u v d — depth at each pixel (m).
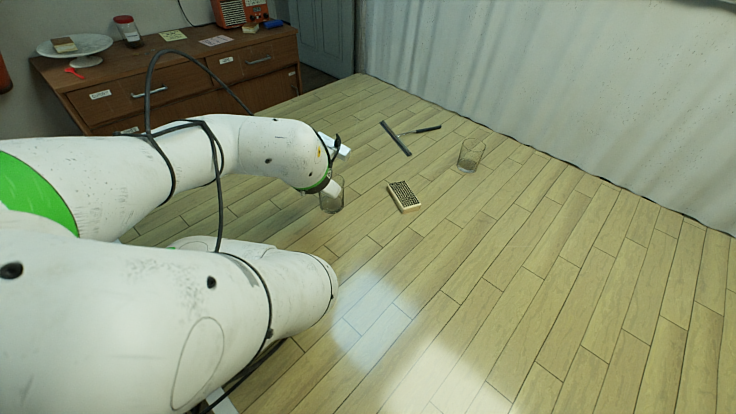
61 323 0.119
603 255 0.894
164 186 0.376
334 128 1.270
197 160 0.436
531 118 1.198
